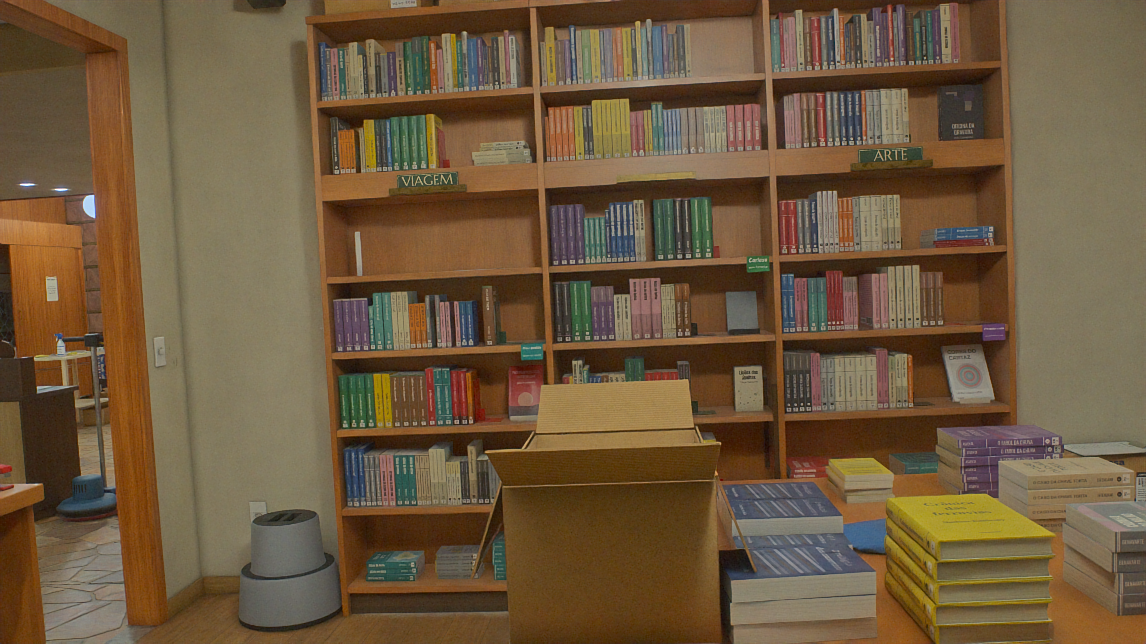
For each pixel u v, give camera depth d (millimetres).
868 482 1984
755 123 3351
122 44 3409
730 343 3655
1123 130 3509
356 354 3476
